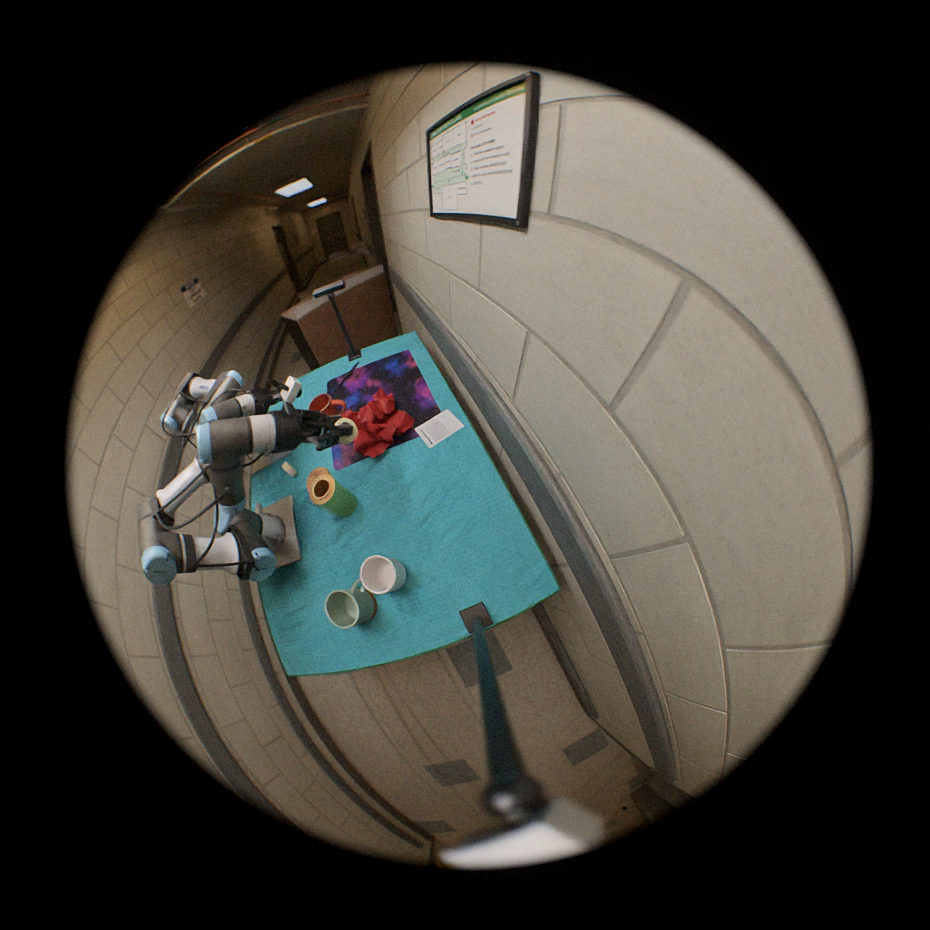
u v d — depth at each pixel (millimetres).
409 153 234
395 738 703
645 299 144
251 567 292
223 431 200
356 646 400
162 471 467
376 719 772
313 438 338
